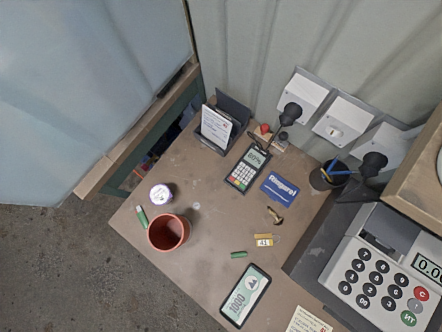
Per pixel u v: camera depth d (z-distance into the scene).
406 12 0.261
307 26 0.349
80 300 1.339
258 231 0.648
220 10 0.449
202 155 0.717
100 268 1.376
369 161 0.415
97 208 1.471
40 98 0.660
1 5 0.762
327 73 0.398
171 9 0.502
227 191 0.683
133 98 0.560
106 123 0.624
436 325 0.487
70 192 1.513
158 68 0.604
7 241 1.460
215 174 0.699
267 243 0.634
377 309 0.462
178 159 0.720
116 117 0.541
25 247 1.442
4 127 0.644
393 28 0.281
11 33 0.729
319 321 0.580
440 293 0.456
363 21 0.295
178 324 1.270
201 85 0.751
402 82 0.329
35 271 1.400
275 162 0.694
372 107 0.394
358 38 0.316
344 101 0.417
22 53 0.706
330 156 0.627
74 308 1.331
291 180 0.677
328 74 0.399
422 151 0.178
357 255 0.489
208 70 0.662
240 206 0.669
